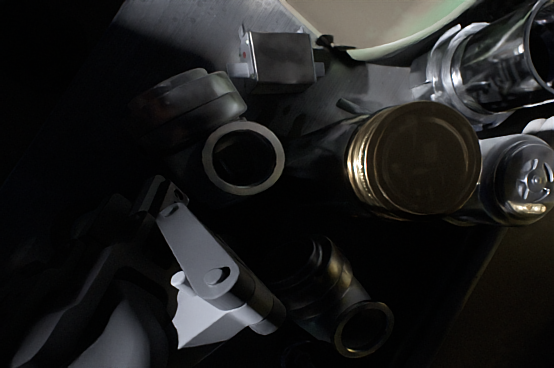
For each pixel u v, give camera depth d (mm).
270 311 79
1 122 933
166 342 73
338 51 281
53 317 78
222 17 253
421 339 262
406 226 328
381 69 301
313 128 286
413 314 304
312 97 283
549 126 275
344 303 226
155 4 238
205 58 253
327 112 289
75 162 233
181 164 202
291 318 231
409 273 336
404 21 294
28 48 934
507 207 206
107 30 231
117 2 991
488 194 205
